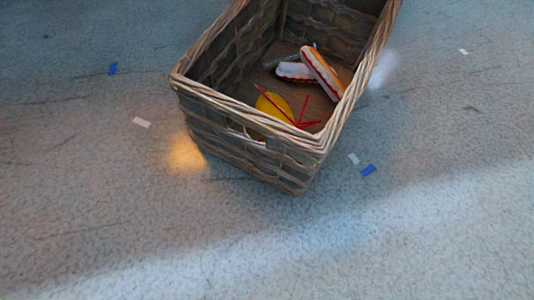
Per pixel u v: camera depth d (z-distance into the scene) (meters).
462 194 0.595
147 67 0.716
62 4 0.809
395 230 0.547
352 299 0.482
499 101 0.734
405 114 0.694
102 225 0.517
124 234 0.511
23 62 0.695
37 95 0.650
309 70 0.672
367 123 0.672
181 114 0.651
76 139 0.601
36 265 0.480
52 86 0.666
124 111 0.645
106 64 0.712
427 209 0.573
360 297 0.485
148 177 0.568
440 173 0.617
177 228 0.522
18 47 0.717
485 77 0.775
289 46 0.771
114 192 0.549
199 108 0.445
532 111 0.722
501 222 0.570
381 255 0.522
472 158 0.642
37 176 0.556
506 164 0.639
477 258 0.532
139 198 0.546
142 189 0.555
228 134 0.458
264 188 0.573
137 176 0.568
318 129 0.640
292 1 0.682
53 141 0.595
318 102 0.679
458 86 0.753
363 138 0.650
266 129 0.368
